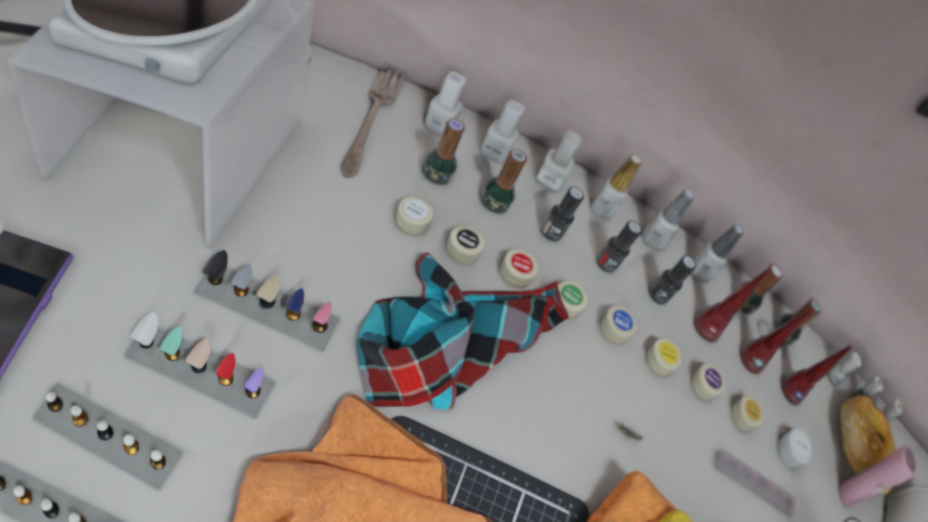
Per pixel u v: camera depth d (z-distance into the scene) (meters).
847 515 0.573
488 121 0.653
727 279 0.625
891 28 0.325
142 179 0.619
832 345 0.619
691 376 0.595
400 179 0.629
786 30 0.354
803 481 0.578
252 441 0.564
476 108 0.654
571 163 0.608
